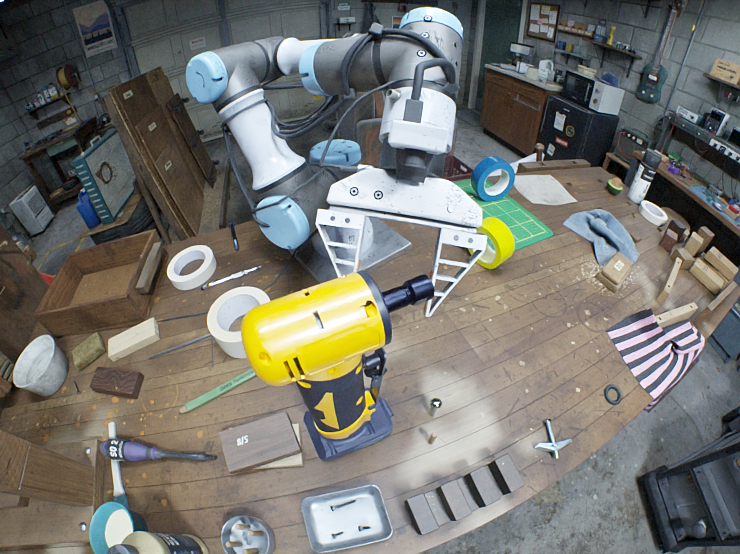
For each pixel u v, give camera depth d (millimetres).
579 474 1003
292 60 375
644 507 827
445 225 261
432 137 179
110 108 1176
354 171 261
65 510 236
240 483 340
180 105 2054
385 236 668
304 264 611
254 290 518
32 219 2185
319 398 266
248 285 594
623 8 1571
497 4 2957
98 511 239
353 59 244
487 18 3247
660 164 1556
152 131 1579
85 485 258
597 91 1898
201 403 412
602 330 509
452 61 226
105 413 378
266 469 359
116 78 2469
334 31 3188
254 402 428
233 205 2406
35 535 200
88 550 222
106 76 2386
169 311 544
